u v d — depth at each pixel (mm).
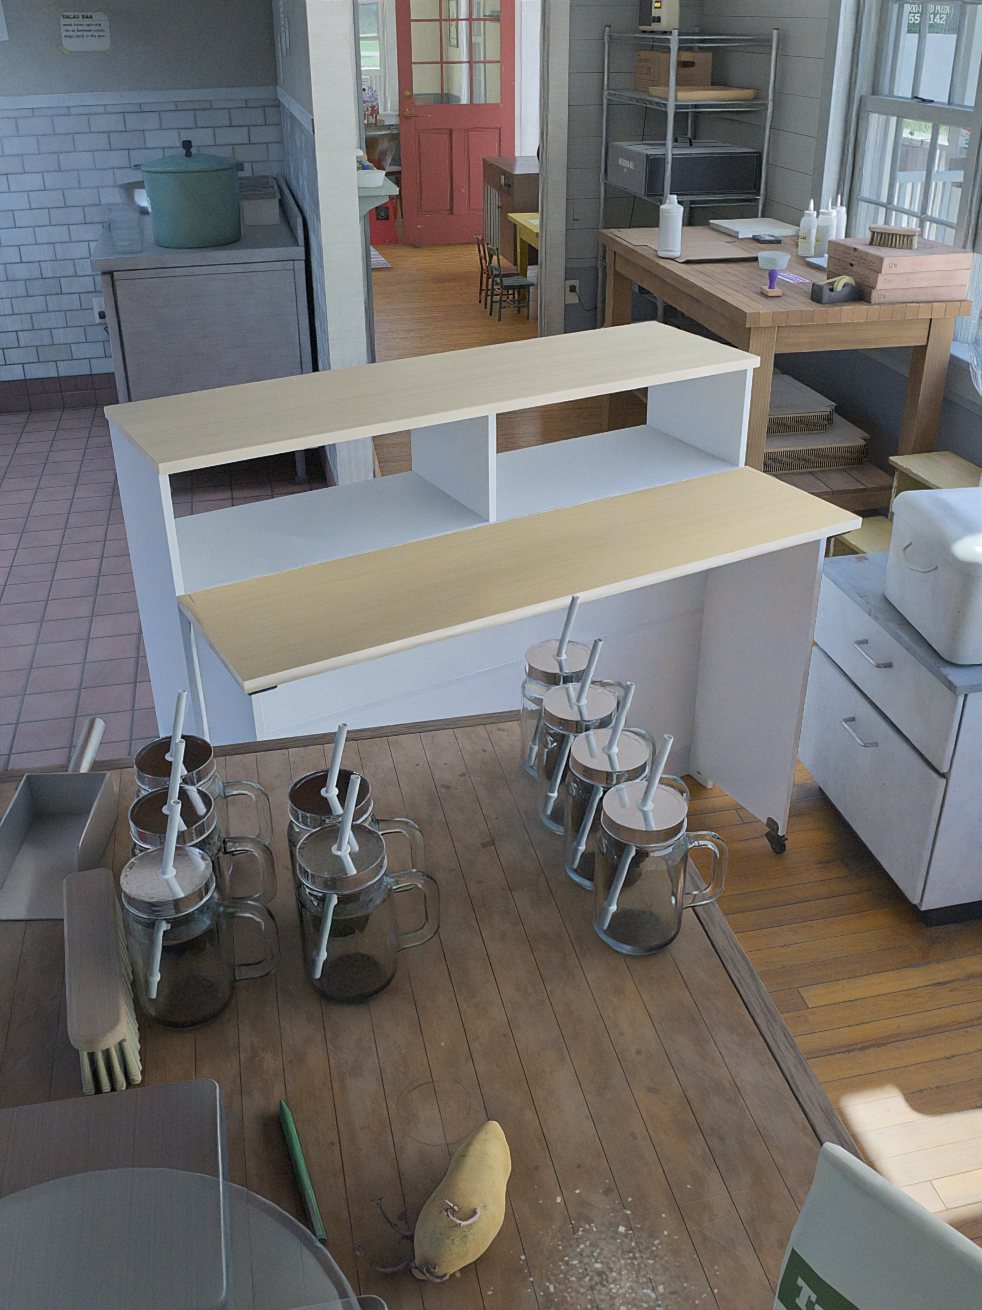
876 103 4212
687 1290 791
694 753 2866
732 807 2792
